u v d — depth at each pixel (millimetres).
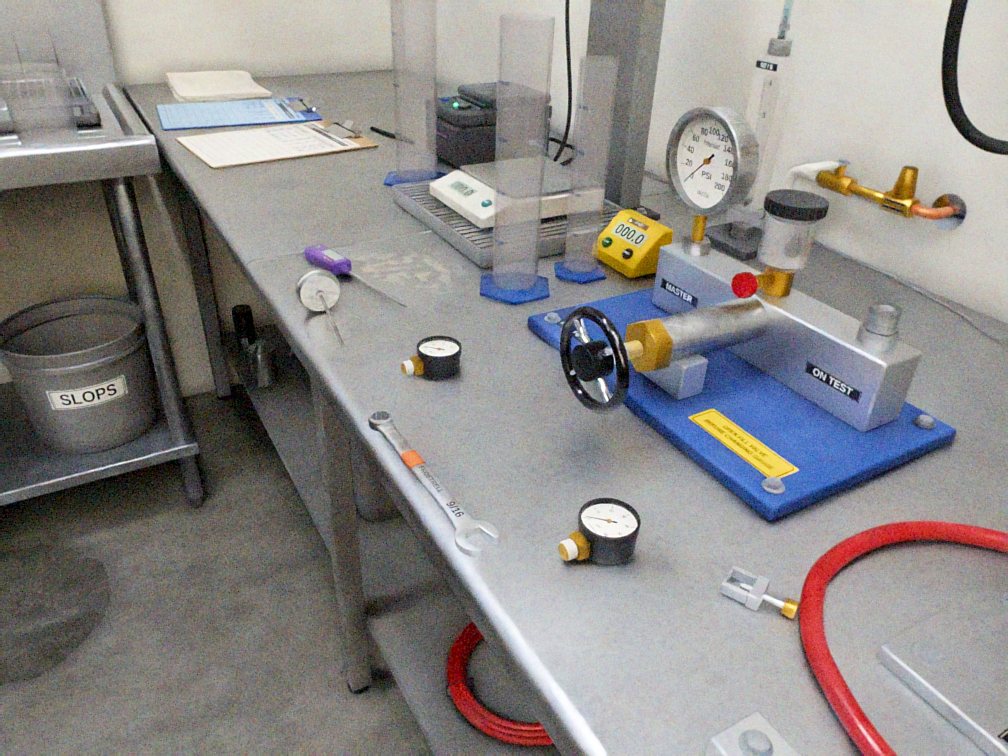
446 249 1026
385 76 2064
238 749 1359
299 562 1750
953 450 669
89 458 1730
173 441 1784
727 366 754
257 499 1930
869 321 643
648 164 1370
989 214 879
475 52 1810
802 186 1093
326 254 955
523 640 479
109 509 1880
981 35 841
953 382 770
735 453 631
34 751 1343
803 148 1077
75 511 1870
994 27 828
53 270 1969
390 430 654
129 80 1854
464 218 1068
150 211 2019
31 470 1687
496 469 624
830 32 998
